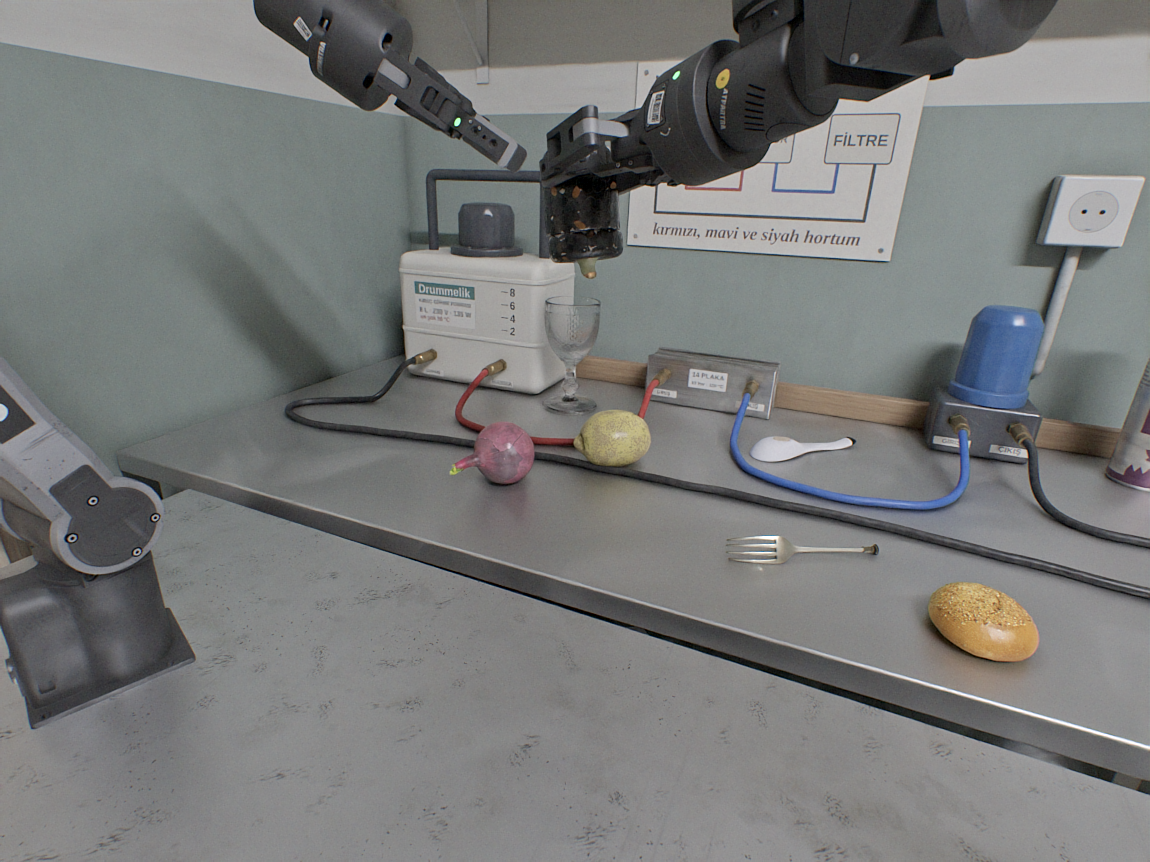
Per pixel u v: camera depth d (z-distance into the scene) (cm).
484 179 101.4
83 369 75.3
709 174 39.5
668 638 107.9
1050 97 80.3
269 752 38.4
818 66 30.6
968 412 83.0
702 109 36.3
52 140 68.4
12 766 37.0
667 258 107.1
